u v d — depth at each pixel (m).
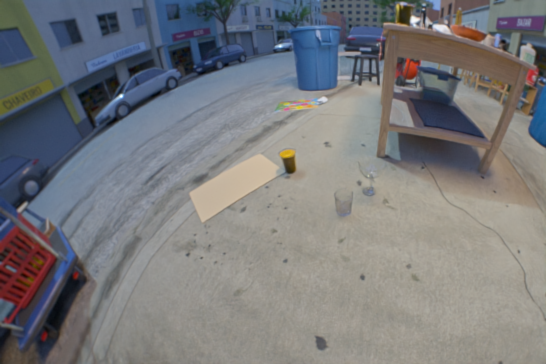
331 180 1.008
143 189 1.006
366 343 0.495
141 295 0.521
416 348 0.474
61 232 0.461
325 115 1.665
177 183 1.030
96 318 0.370
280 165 1.112
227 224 0.804
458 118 1.147
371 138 1.339
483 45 0.562
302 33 1.765
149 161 1.293
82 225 0.735
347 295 0.604
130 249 0.665
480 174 1.073
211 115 1.952
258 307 0.564
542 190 0.986
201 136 1.519
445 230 0.779
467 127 1.043
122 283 0.533
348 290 0.616
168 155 1.323
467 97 2.631
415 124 1.024
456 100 2.359
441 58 0.698
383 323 0.536
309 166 1.098
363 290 0.615
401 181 1.004
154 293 0.541
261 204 0.891
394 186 0.976
